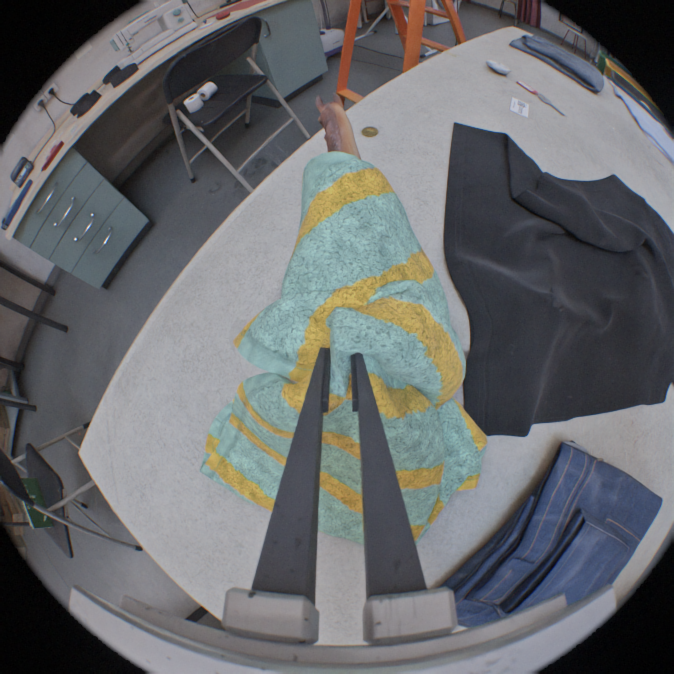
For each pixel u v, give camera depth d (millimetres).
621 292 238
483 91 360
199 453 278
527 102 347
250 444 238
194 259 334
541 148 318
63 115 735
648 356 225
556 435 236
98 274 1140
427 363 143
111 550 938
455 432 228
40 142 709
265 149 1346
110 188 936
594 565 144
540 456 234
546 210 269
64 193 735
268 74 1164
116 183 1464
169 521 262
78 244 946
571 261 272
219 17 672
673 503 160
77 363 1211
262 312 173
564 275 265
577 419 236
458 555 222
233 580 238
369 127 351
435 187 316
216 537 253
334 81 1464
